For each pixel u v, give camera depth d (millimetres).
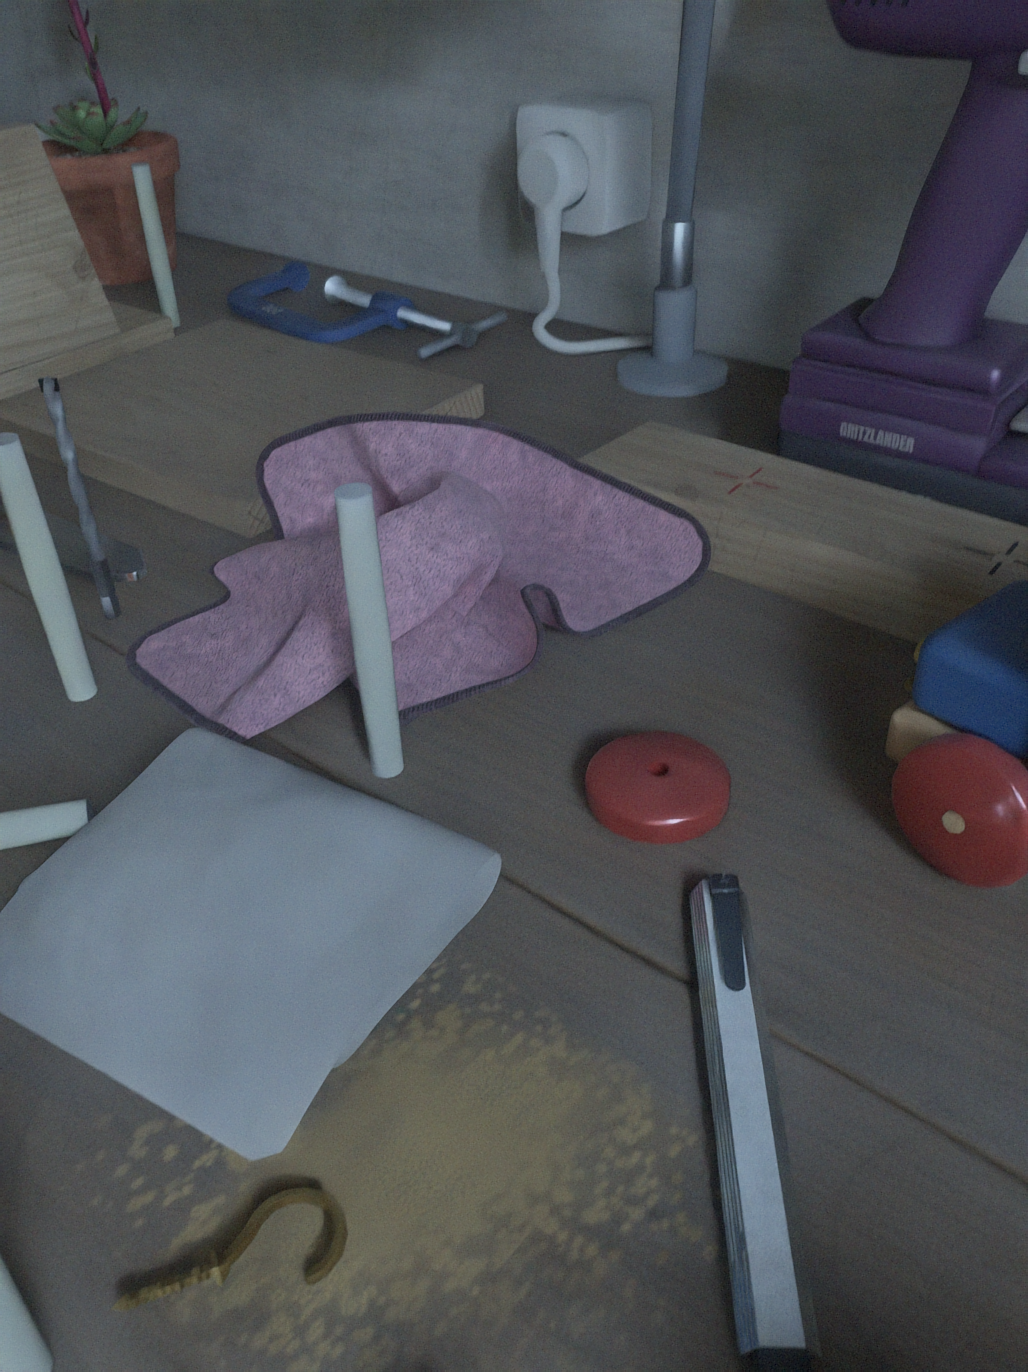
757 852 346
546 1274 244
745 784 371
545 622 440
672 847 349
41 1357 228
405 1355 232
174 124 929
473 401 616
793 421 518
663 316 635
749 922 316
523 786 375
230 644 442
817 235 622
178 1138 274
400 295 811
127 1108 282
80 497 440
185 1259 250
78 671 416
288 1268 247
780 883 335
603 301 734
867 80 568
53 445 589
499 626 444
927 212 460
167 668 434
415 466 485
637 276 709
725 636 442
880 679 415
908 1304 236
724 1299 239
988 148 434
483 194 757
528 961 314
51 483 579
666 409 625
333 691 422
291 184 872
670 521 480
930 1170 260
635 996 303
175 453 559
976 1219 251
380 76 767
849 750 383
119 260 846
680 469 498
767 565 462
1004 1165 263
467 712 409
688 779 353
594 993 305
